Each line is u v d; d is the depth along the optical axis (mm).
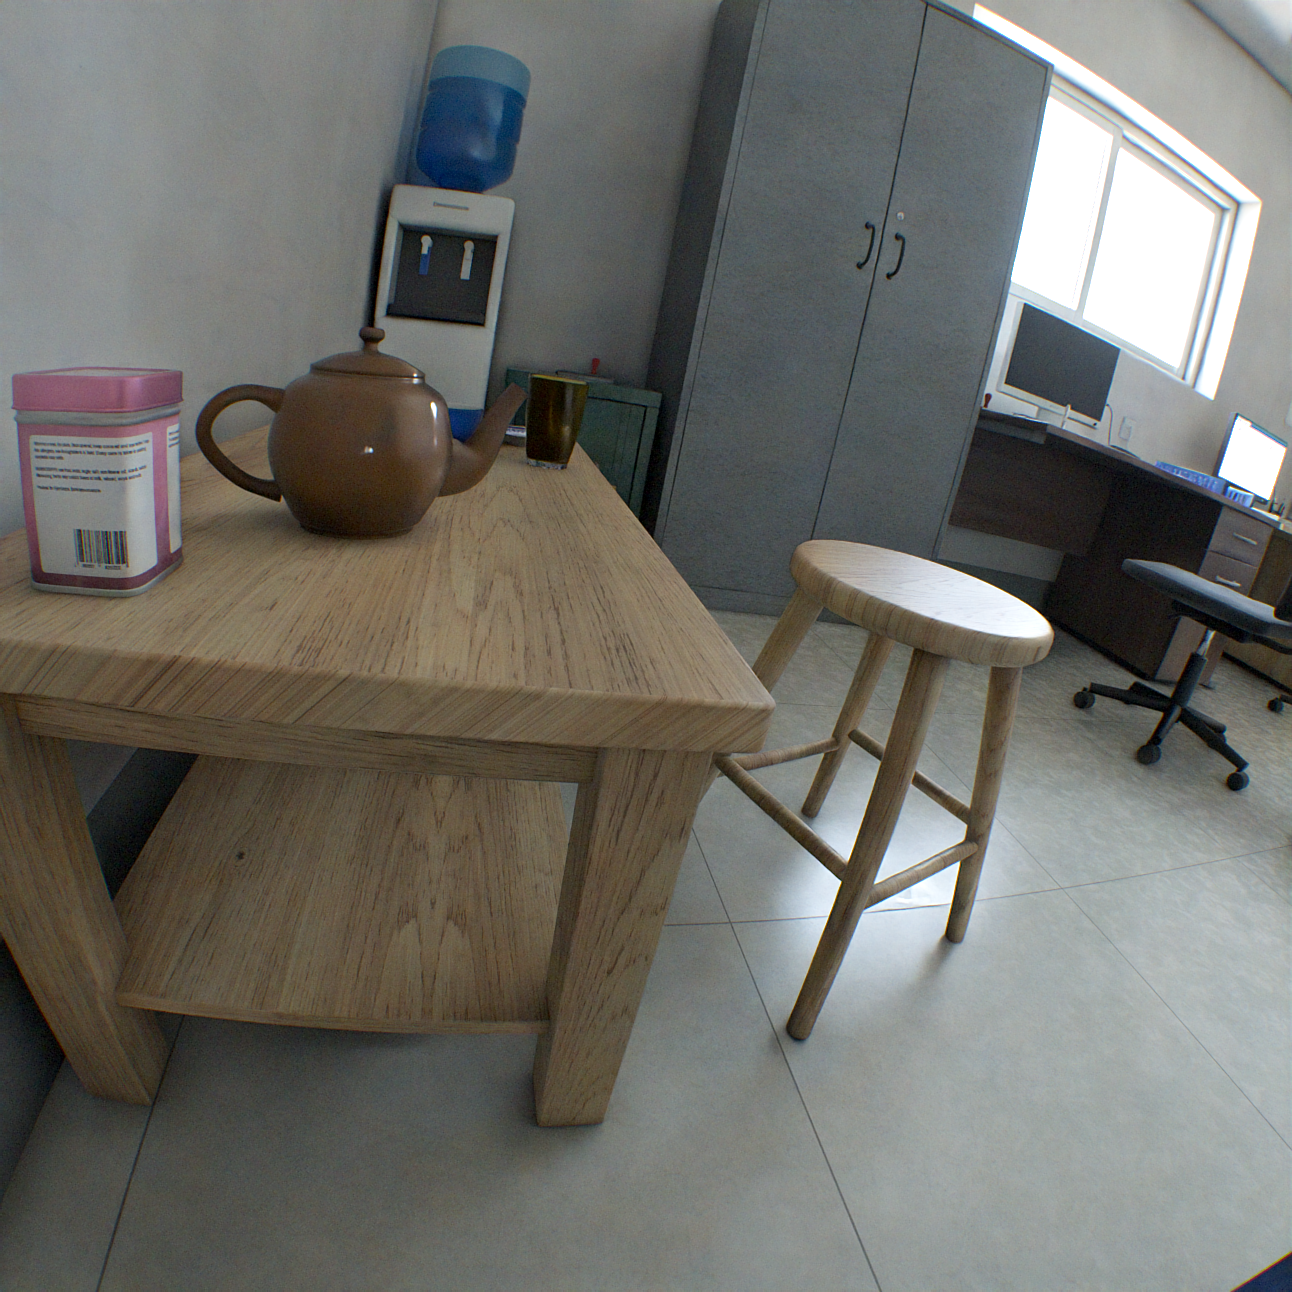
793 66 1290
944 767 1265
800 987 712
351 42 864
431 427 442
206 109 509
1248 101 1842
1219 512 1842
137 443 285
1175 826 1181
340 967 473
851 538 1865
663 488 1702
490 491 675
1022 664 570
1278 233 2132
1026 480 2225
